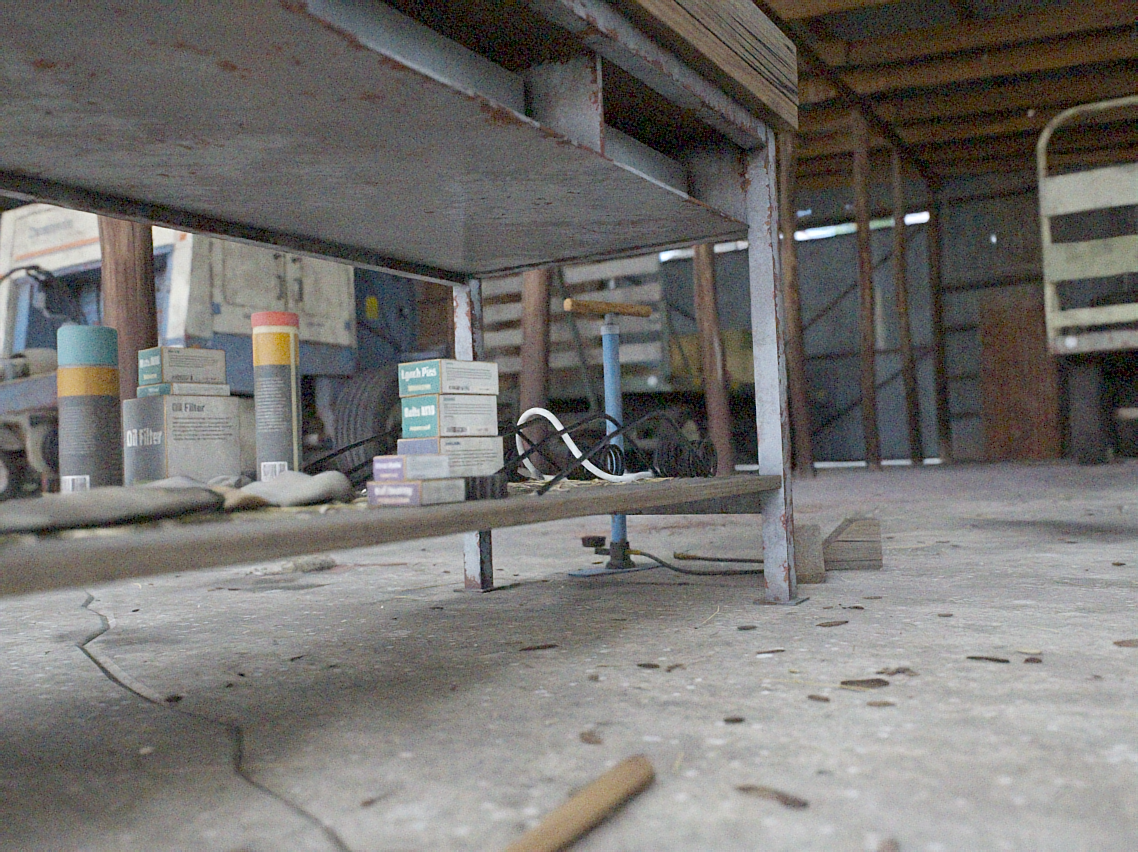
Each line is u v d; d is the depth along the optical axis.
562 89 1.220
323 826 0.697
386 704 1.025
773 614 1.480
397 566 2.414
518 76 1.228
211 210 1.358
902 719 0.888
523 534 3.273
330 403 5.883
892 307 12.705
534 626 1.464
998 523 2.915
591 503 1.066
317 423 6.099
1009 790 0.697
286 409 1.217
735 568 2.079
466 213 1.433
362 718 0.972
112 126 1.016
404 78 0.922
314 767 0.819
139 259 2.637
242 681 1.167
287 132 1.057
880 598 1.590
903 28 8.315
